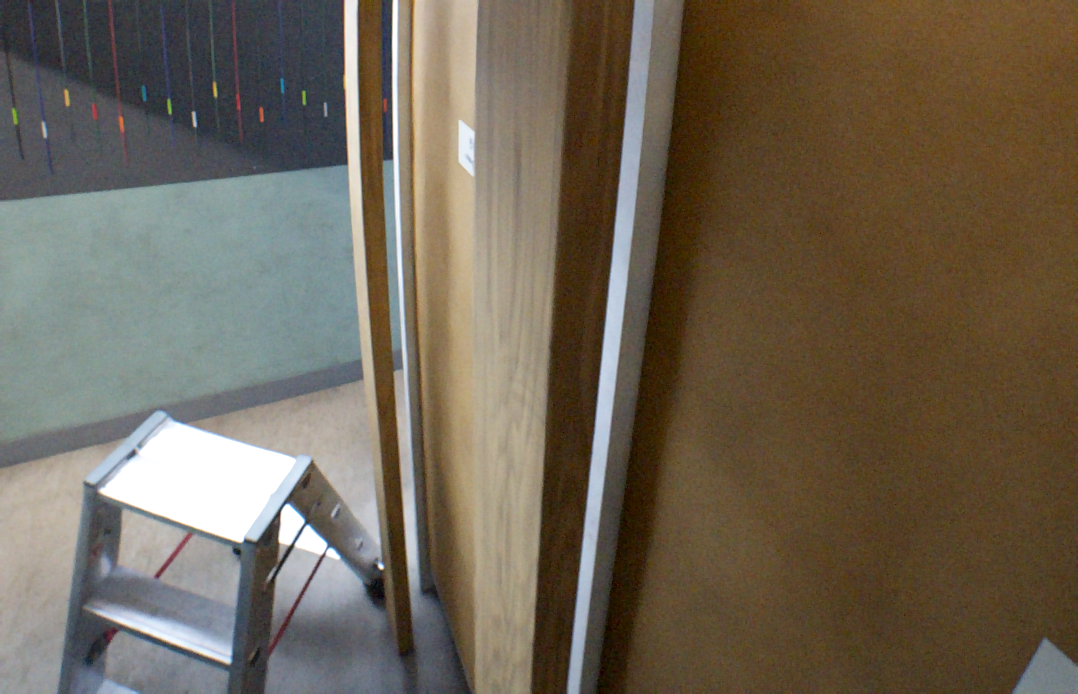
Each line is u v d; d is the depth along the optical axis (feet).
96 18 5.021
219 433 6.017
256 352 6.432
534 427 1.216
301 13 6.099
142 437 3.406
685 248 1.381
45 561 4.277
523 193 1.201
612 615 1.728
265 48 5.961
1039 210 0.699
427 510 4.338
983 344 0.759
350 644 4.071
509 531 1.409
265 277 6.362
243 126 5.965
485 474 1.557
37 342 5.124
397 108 3.708
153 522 4.831
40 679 3.454
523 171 1.196
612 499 1.625
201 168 5.788
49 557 4.317
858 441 0.941
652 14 1.328
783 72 1.110
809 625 1.016
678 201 1.402
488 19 1.335
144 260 5.605
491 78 1.331
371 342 3.434
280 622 4.159
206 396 6.157
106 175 5.280
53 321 5.185
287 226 6.416
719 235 1.276
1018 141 0.726
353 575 4.652
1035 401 0.691
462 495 3.314
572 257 1.103
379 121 3.231
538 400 1.188
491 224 1.376
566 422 1.189
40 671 3.502
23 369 5.080
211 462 3.371
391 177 7.024
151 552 4.547
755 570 1.155
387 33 6.674
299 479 3.313
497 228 1.343
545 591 1.281
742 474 1.199
